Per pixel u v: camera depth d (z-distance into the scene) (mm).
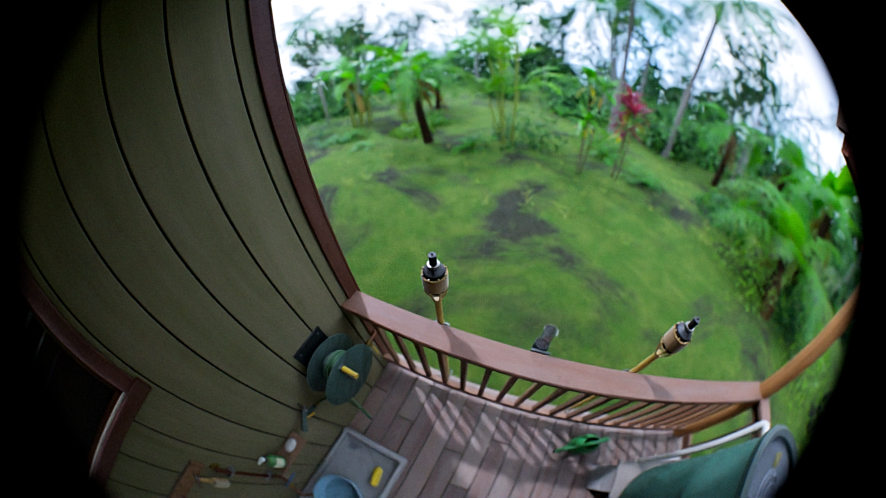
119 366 174
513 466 1100
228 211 550
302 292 907
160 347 333
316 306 997
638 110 2922
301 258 874
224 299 570
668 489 284
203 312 495
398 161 4984
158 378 301
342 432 1281
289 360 866
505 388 1126
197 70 307
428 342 991
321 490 905
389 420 1436
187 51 249
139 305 285
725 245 2312
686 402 520
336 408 1235
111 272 202
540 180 4004
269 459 636
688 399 523
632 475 609
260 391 707
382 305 1155
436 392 1605
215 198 499
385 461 1166
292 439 814
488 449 1227
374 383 1664
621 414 893
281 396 818
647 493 371
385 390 1626
